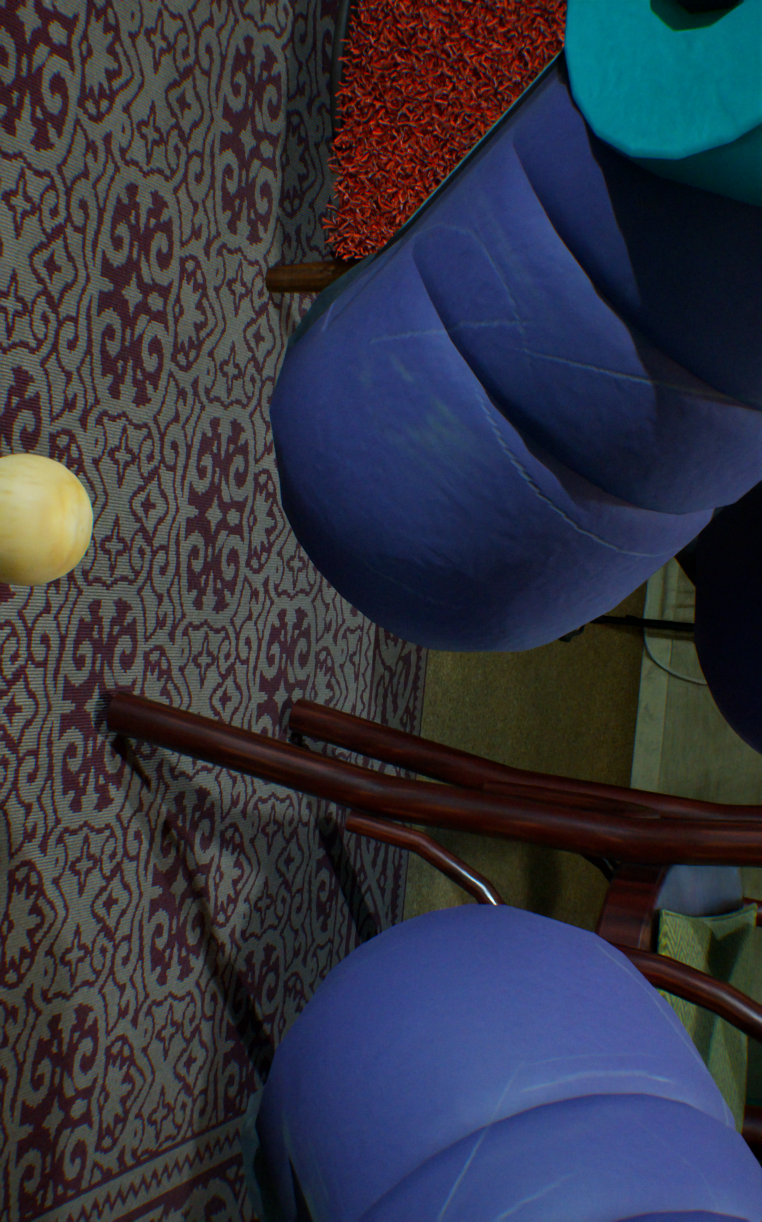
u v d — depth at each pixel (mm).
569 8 63
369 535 67
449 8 1881
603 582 68
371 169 1905
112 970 1832
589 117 61
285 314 2040
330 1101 72
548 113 63
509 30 1866
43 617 1665
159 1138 1952
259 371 1996
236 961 2075
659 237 60
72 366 1671
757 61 56
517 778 2008
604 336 62
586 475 65
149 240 1771
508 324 63
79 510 207
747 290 60
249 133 1931
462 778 2027
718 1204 68
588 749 3259
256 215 1960
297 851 2193
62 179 1633
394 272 67
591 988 73
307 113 2046
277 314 2023
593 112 60
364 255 1920
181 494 1868
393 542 67
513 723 2881
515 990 72
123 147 1717
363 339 67
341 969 77
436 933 75
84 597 1723
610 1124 68
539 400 63
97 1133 1836
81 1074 1798
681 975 1534
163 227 1792
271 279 1987
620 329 62
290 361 71
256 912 2109
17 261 1583
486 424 64
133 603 1803
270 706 2093
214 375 1908
